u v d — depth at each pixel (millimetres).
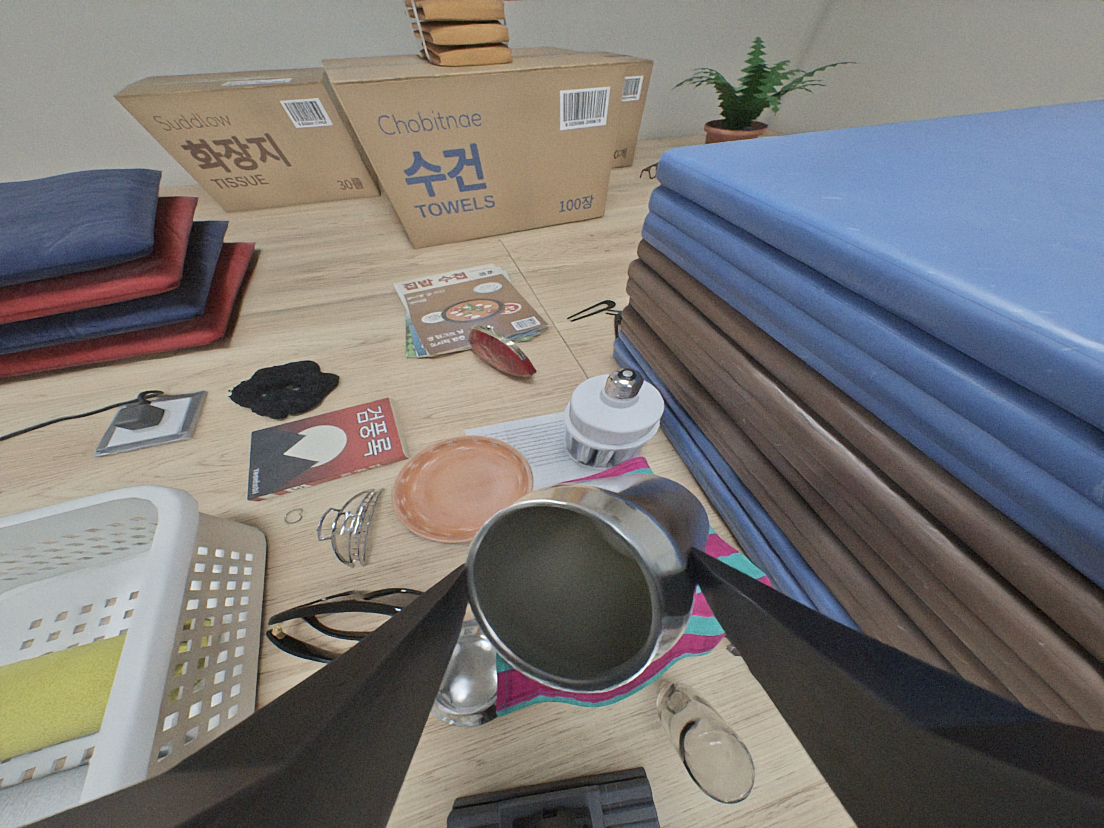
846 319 158
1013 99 761
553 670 77
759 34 1020
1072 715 132
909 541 166
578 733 249
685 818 223
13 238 387
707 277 232
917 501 162
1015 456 123
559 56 594
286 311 589
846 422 178
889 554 182
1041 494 119
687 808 226
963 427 133
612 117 611
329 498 369
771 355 208
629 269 324
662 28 951
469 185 639
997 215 154
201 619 242
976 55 785
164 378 490
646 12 912
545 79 531
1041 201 164
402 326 558
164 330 503
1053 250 133
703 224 217
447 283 610
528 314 546
